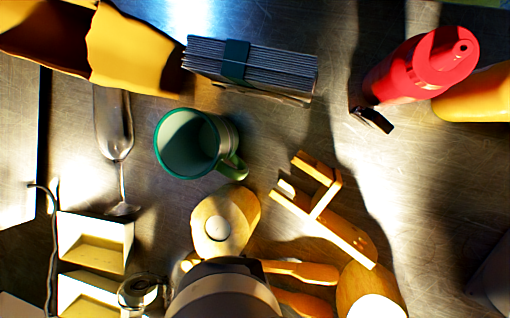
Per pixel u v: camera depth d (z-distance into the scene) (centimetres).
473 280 33.2
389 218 35.1
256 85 27.5
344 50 33.2
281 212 38.8
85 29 36.1
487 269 32.2
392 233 35.3
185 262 40.2
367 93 30.8
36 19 29.5
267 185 38.6
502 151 30.8
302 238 38.6
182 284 17.6
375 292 29.9
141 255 46.6
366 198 35.4
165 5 38.1
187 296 13.4
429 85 18.5
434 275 34.9
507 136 30.4
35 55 31.1
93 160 45.8
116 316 49.6
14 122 42.1
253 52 24.3
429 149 32.6
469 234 33.0
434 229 34.0
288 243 39.3
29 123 44.4
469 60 17.7
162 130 30.2
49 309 55.0
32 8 29.0
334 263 38.0
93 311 50.0
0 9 26.0
